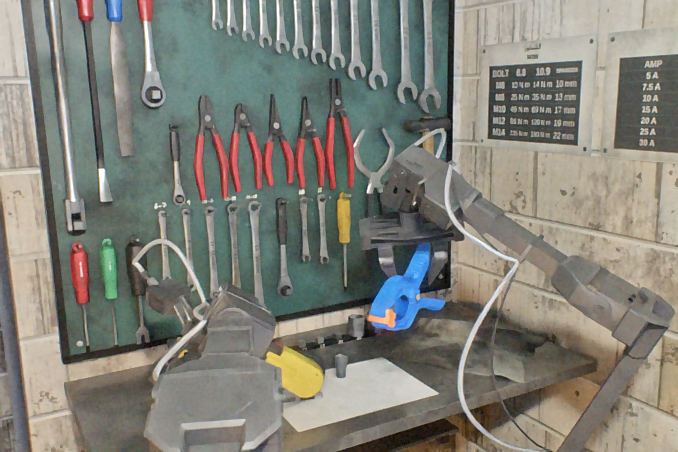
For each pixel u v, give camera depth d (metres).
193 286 1.247
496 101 1.398
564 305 1.304
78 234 1.132
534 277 1.365
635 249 1.150
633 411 1.194
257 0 1.215
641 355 0.774
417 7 1.382
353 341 1.339
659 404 1.146
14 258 1.108
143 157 1.163
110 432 1.000
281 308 1.345
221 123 1.220
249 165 1.260
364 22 1.328
